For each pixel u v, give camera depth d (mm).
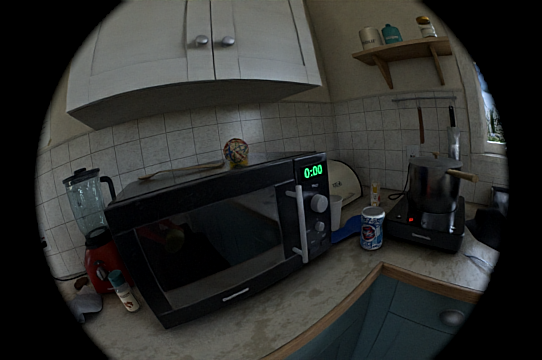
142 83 327
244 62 463
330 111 1140
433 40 375
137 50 301
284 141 963
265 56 504
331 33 926
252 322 328
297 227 445
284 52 539
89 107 274
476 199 518
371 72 839
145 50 313
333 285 401
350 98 1012
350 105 1025
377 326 488
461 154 561
